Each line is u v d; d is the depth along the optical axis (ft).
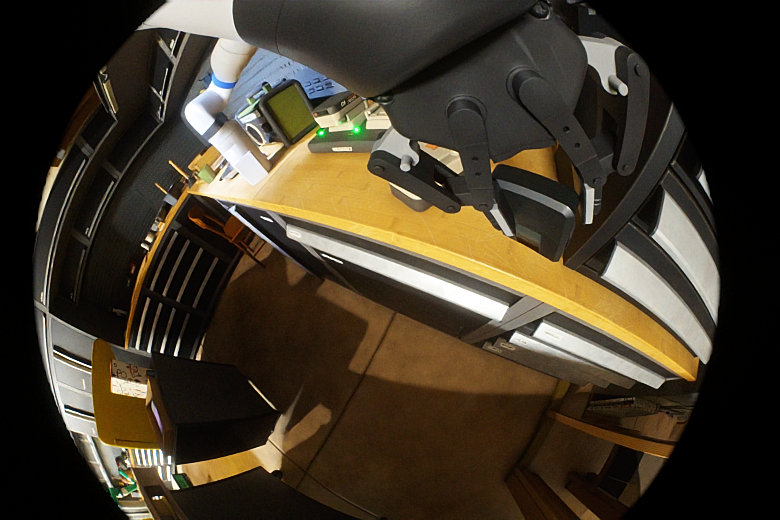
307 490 2.662
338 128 1.270
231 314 5.241
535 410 2.355
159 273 3.351
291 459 3.099
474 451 2.417
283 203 1.249
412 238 0.855
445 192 0.317
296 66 1.408
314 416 3.467
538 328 0.913
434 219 0.862
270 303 4.906
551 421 2.039
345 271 2.502
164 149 2.892
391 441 2.925
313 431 3.326
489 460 2.227
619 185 0.215
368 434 3.083
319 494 2.582
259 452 3.284
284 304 4.755
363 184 1.082
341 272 2.710
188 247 4.139
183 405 1.612
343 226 1.083
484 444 2.421
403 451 2.782
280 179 1.424
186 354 4.615
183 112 2.495
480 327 1.761
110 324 2.075
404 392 3.274
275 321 4.640
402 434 2.940
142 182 2.660
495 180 0.323
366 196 1.034
